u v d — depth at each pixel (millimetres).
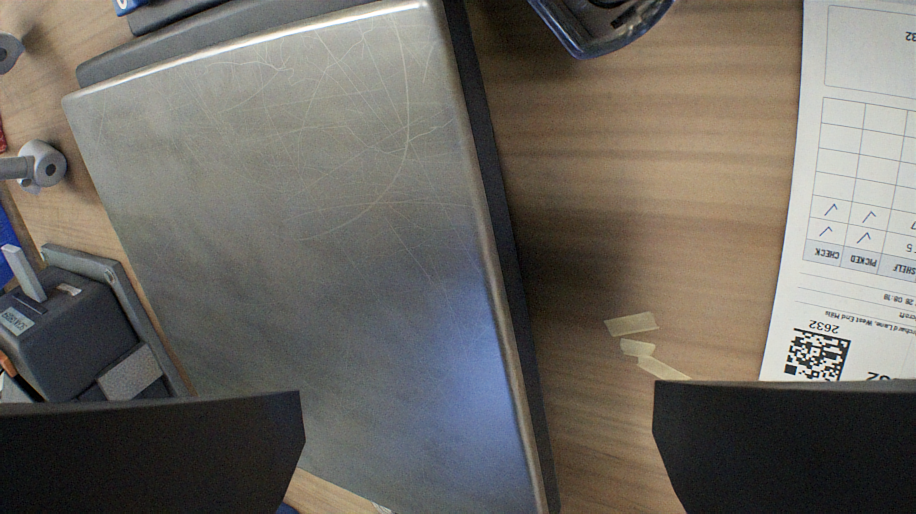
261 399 86
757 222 182
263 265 278
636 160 197
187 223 303
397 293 231
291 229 250
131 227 352
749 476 65
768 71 156
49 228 630
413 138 186
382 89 182
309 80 198
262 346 325
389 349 255
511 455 246
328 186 221
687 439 82
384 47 173
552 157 215
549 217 230
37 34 407
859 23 132
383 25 169
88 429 52
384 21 168
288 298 281
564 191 220
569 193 219
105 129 308
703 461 77
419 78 172
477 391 235
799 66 150
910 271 155
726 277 199
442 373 242
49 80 432
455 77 171
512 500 264
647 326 230
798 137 159
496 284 203
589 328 247
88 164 347
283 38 194
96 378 526
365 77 183
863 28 132
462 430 256
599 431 277
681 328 221
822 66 144
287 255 262
